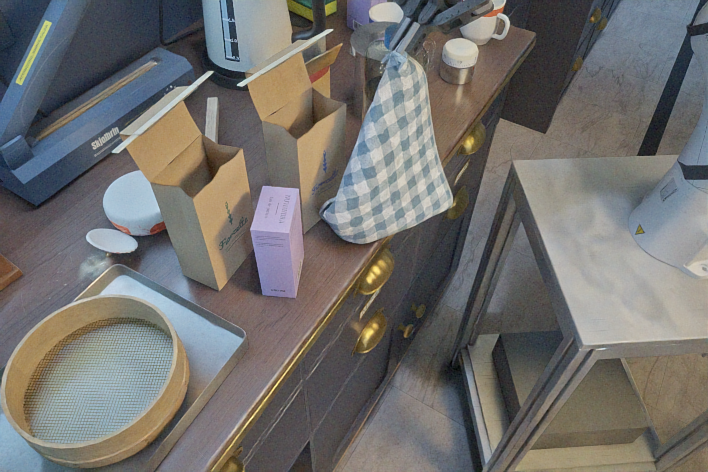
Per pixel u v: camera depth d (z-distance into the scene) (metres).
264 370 0.619
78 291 0.684
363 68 1.016
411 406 1.530
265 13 0.889
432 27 0.586
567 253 0.886
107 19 0.933
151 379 0.608
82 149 0.793
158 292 0.680
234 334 0.645
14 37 0.804
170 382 0.548
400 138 0.659
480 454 1.338
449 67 0.967
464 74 0.971
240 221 0.668
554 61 2.087
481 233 1.949
